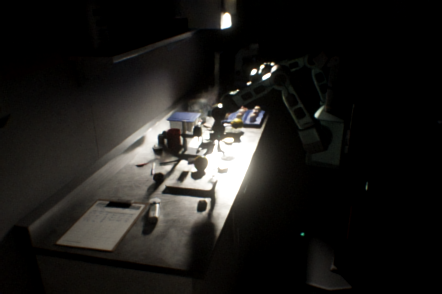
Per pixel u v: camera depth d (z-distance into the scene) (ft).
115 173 6.100
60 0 4.789
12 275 4.354
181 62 9.282
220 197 5.371
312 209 10.705
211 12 8.785
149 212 4.879
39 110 4.602
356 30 15.340
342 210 6.679
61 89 4.973
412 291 7.799
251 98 5.669
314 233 8.232
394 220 10.214
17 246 4.412
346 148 6.418
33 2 4.323
